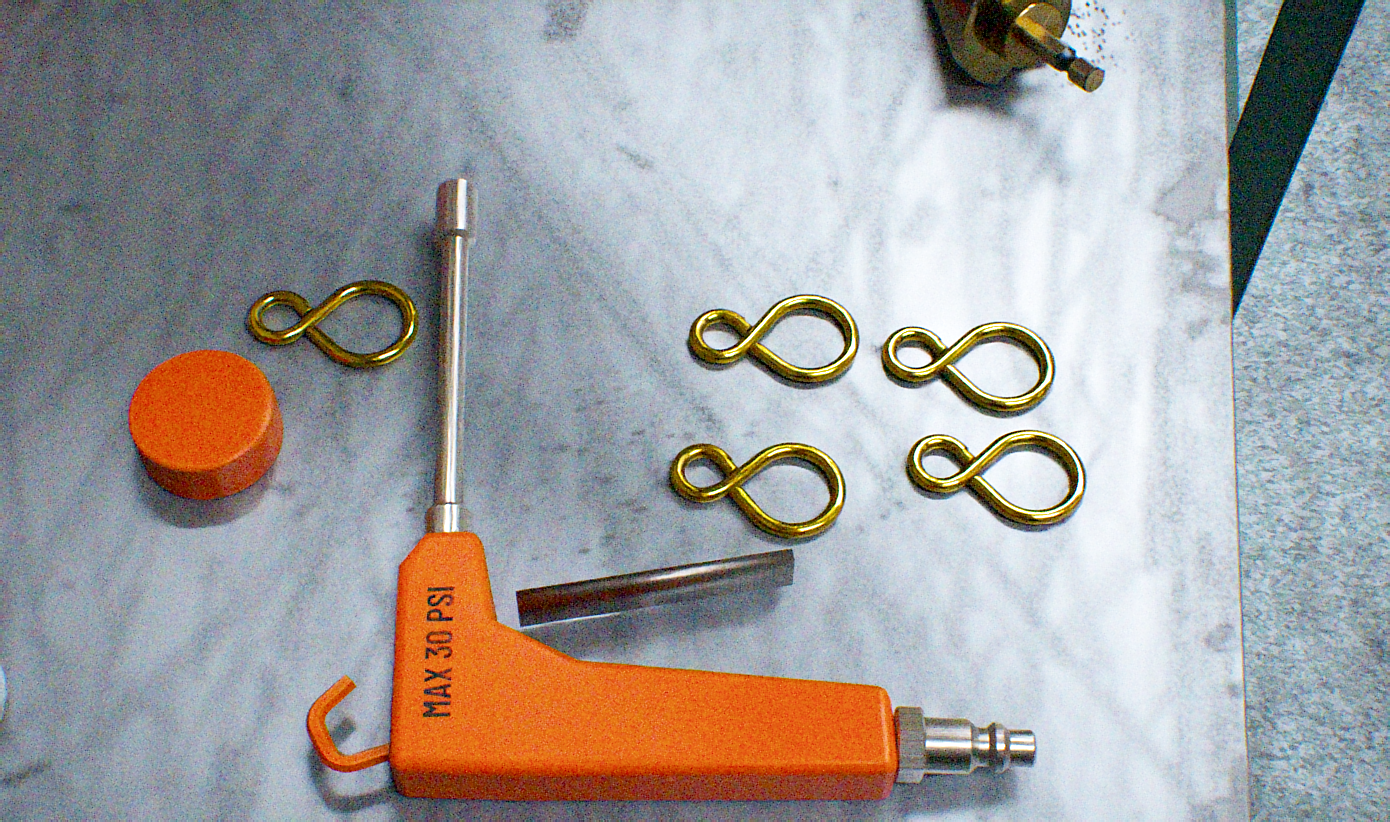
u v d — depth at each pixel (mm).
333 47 568
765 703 450
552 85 562
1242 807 458
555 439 506
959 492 498
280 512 495
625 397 512
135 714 469
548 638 479
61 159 549
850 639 478
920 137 553
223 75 563
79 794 460
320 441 505
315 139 552
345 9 575
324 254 533
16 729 468
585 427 507
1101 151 550
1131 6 576
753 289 528
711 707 449
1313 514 1464
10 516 495
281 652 477
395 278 530
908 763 448
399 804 458
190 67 565
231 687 473
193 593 485
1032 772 462
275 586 485
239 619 481
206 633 479
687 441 505
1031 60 552
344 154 550
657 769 443
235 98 559
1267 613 1425
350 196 543
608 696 451
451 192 526
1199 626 480
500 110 557
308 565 488
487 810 458
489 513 495
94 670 475
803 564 488
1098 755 464
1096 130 554
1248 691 1396
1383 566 1443
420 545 470
